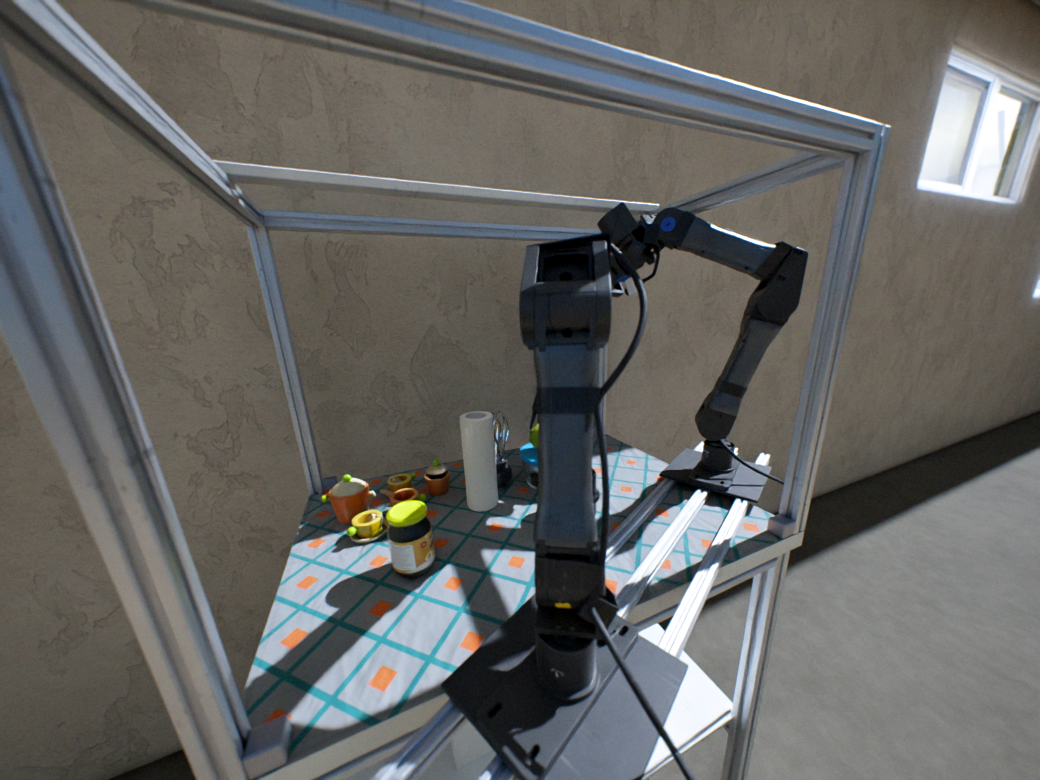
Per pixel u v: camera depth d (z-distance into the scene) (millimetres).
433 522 680
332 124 768
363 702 368
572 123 972
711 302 1337
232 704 305
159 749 931
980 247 2074
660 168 1114
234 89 697
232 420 823
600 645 379
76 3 601
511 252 989
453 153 874
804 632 1205
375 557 588
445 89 836
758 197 1306
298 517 930
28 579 749
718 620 1263
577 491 321
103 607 811
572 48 273
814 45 1241
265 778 314
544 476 328
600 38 949
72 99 622
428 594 505
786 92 1242
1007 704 979
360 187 566
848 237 477
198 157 421
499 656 382
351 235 829
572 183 1012
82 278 212
